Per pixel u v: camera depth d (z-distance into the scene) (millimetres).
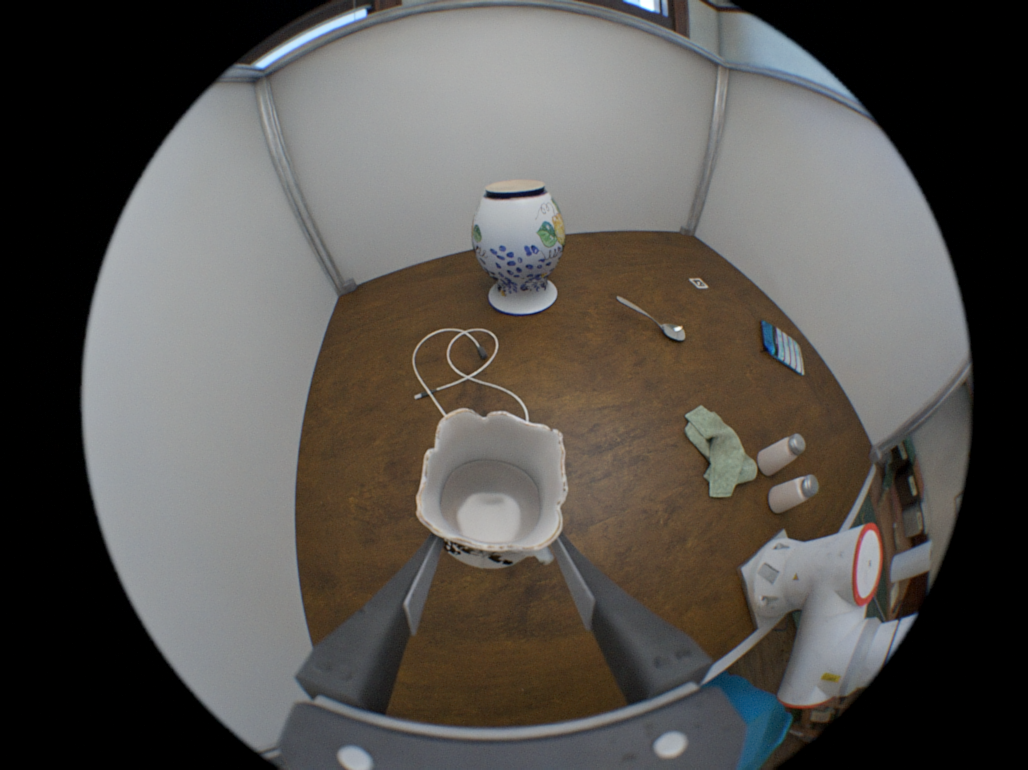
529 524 203
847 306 381
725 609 262
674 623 269
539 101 454
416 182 594
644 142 604
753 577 262
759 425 439
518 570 340
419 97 360
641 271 748
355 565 333
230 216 216
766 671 484
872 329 300
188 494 136
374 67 215
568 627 287
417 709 193
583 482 410
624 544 351
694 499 377
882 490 314
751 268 747
